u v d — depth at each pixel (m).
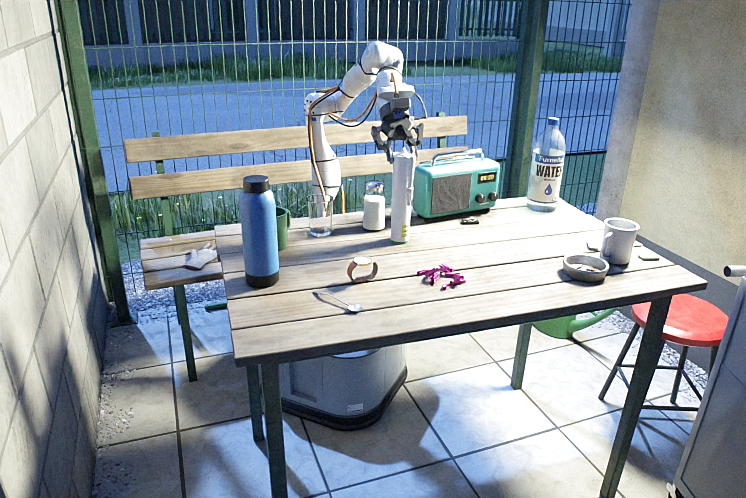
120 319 2.464
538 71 2.705
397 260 1.388
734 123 1.958
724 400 1.380
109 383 2.087
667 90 2.212
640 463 1.765
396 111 1.396
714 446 1.415
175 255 2.101
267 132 2.310
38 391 1.232
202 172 2.245
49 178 1.663
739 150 1.954
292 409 1.947
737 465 1.325
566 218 1.673
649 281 1.309
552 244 1.494
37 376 1.242
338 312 1.160
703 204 2.127
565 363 2.259
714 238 2.100
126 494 1.621
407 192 1.407
